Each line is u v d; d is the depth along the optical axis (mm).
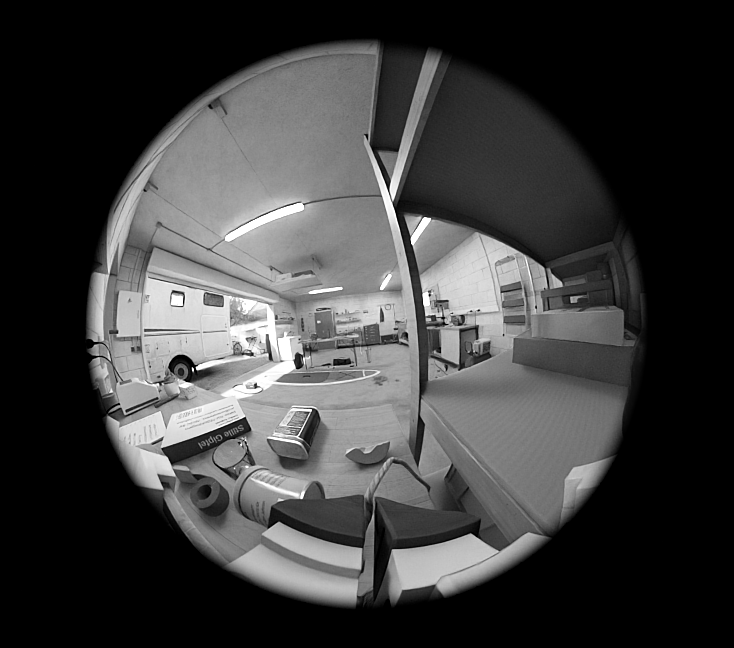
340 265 2874
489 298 1580
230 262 1431
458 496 96
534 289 723
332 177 733
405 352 3904
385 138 156
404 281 193
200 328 1766
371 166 653
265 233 1221
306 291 4484
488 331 1672
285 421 175
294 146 315
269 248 1576
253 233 1113
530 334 137
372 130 118
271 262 2004
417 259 2843
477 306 1892
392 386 1907
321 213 1209
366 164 628
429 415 139
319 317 5607
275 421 214
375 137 153
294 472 99
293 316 5633
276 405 1387
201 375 1766
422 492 67
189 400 140
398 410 1283
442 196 165
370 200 1108
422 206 197
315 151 420
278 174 517
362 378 2326
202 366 2528
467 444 64
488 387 127
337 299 6103
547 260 228
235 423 136
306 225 1358
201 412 107
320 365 3392
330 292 5210
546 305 184
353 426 223
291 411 209
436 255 2586
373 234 1825
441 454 577
